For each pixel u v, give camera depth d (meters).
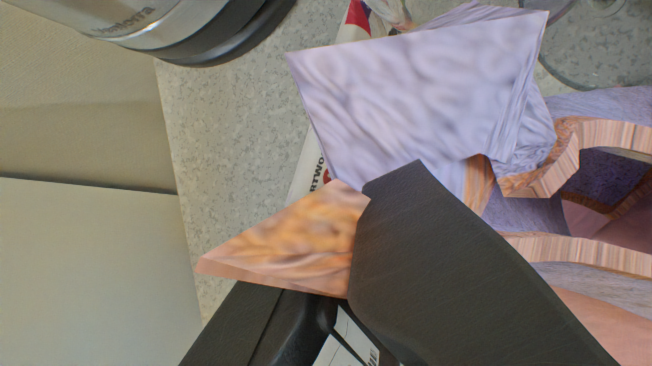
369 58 0.118
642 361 0.364
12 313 1.053
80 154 1.131
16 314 1.057
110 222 1.215
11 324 1.048
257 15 0.494
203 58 0.518
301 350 0.103
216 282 0.518
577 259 0.144
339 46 0.118
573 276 0.169
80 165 1.168
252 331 0.108
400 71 0.117
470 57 0.117
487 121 0.116
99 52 0.881
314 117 0.118
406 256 0.100
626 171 0.373
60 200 1.162
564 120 0.127
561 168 0.122
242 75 0.519
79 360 1.104
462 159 0.120
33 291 1.085
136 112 1.042
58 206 1.156
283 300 0.108
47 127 1.028
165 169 1.256
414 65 0.117
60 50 0.860
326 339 0.106
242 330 0.109
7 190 1.104
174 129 0.548
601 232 0.371
